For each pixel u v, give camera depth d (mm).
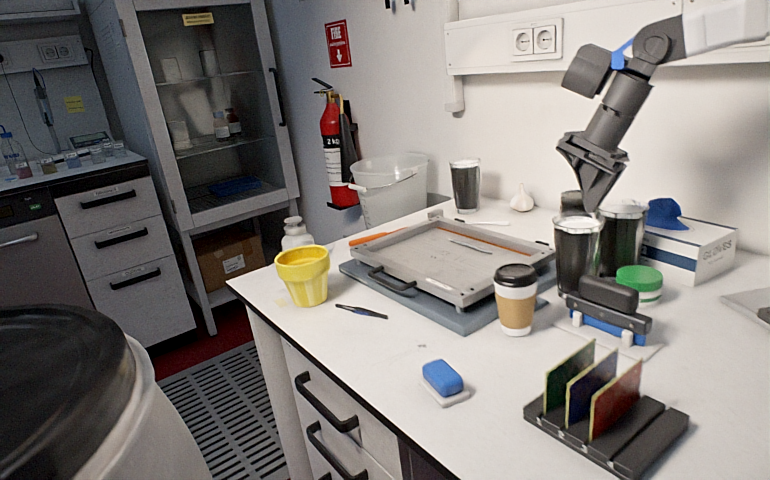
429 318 847
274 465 1572
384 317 869
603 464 518
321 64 1962
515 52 1117
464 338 784
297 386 1041
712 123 916
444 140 1528
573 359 590
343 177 1853
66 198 1853
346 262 1074
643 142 1033
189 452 518
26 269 1833
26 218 1794
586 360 610
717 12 617
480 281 841
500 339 769
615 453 515
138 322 2122
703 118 926
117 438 405
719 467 504
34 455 341
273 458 1601
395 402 664
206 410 1870
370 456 939
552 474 524
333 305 942
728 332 710
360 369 742
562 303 844
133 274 2062
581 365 605
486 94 1335
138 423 424
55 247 1871
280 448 1639
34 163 2275
